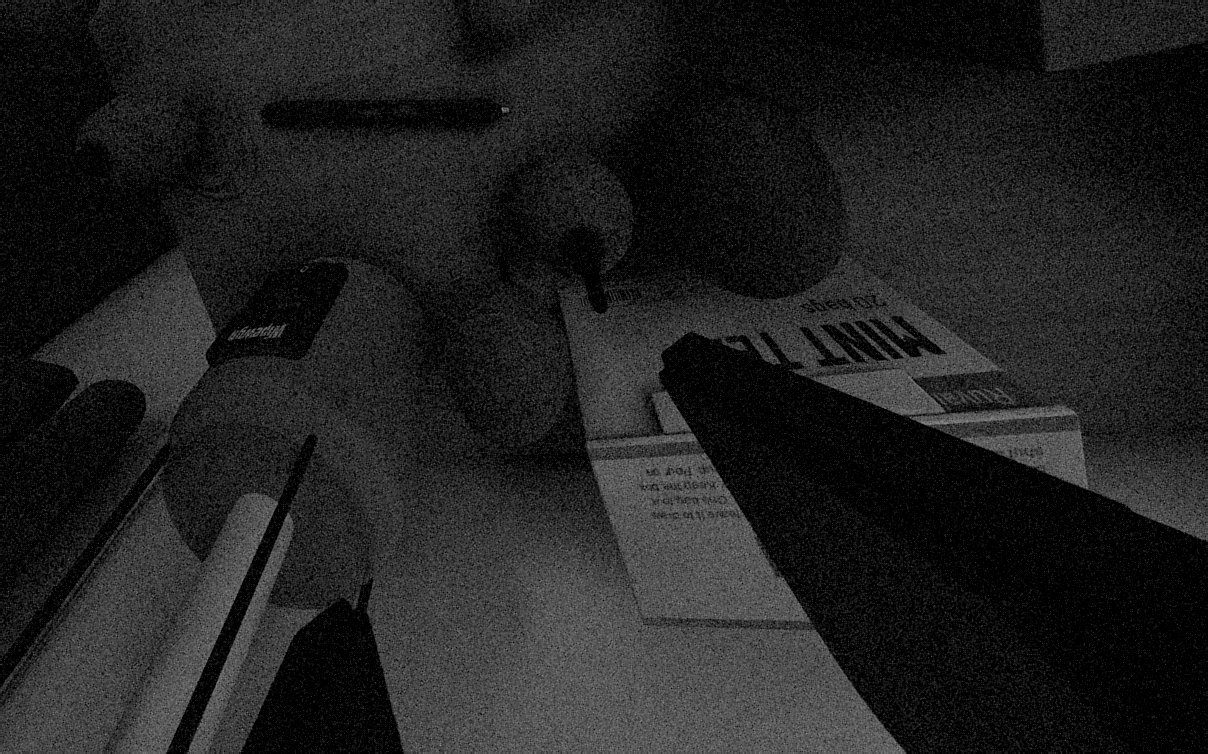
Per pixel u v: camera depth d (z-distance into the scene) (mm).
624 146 170
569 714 139
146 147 163
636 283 176
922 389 106
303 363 143
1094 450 163
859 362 120
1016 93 142
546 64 169
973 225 152
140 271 625
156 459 135
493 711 144
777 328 137
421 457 222
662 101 164
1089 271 149
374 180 194
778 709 129
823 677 132
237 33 192
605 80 166
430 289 201
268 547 102
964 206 152
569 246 129
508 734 139
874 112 151
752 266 114
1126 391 154
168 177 177
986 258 154
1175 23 73
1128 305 148
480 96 177
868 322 130
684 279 170
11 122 511
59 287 515
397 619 174
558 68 169
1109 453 161
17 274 479
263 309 168
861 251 161
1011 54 83
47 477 234
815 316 137
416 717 148
